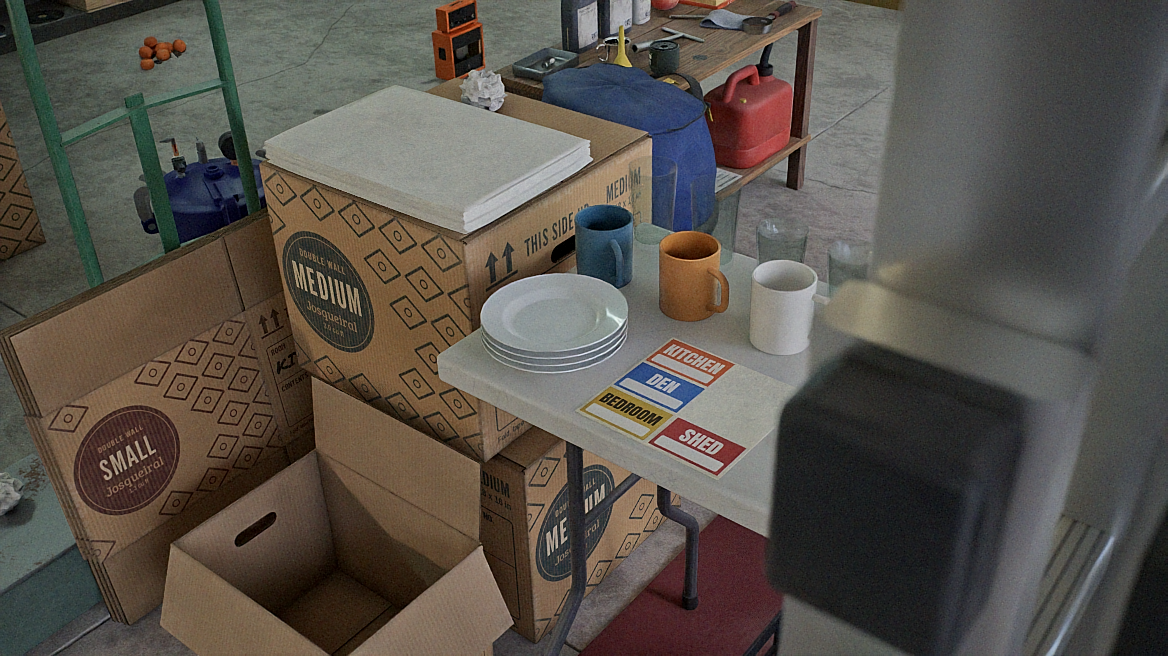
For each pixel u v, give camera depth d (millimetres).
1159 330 604
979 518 241
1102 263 252
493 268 1680
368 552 2089
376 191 1701
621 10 3044
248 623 1741
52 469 1923
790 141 3403
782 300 1412
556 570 2003
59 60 4655
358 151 1783
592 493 2017
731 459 1288
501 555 1971
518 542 1919
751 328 1471
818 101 4094
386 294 1788
